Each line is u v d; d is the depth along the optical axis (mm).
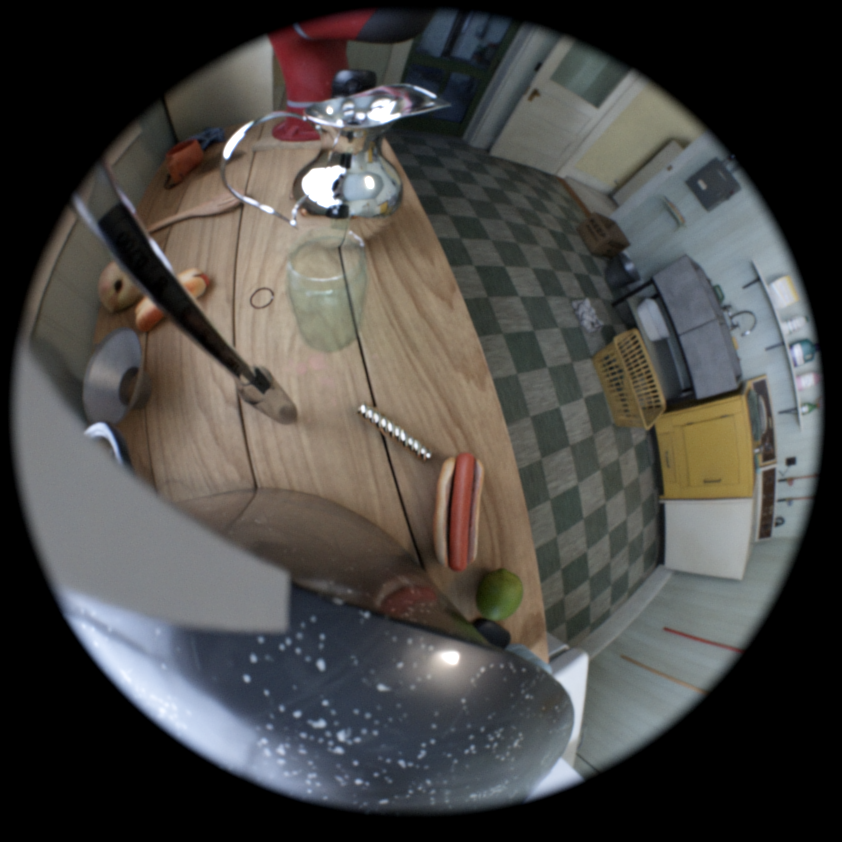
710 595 807
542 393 1422
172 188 274
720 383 999
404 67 935
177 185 277
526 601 305
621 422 1485
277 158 340
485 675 52
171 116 195
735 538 793
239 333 280
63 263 109
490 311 1435
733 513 850
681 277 1081
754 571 603
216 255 285
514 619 296
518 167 1975
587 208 2156
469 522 283
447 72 1016
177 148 227
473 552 269
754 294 746
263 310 292
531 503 1295
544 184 2012
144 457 221
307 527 133
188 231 276
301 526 130
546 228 1778
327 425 290
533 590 310
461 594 288
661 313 1730
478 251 1511
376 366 314
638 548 1467
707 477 1095
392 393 313
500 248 1568
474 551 269
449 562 266
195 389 256
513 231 1648
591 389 1535
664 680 499
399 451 303
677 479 1371
